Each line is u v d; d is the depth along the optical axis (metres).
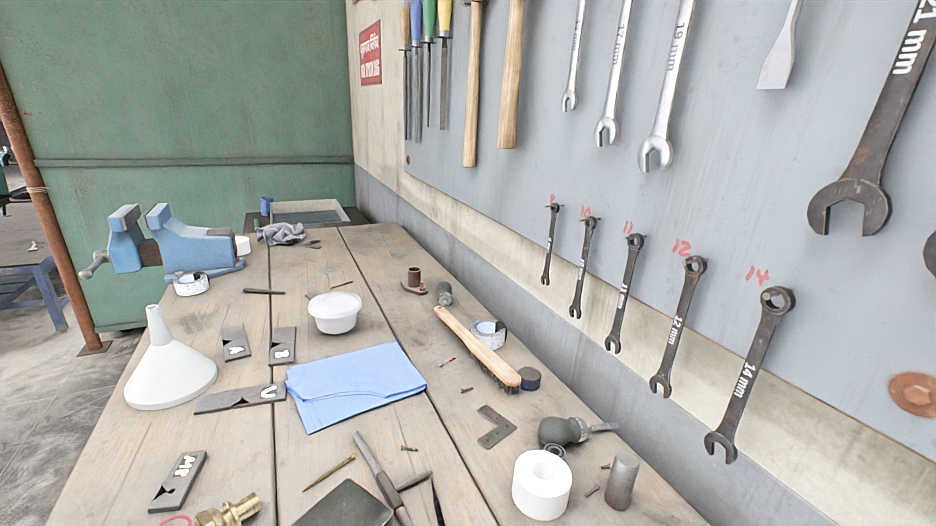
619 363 0.576
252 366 0.670
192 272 0.975
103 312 2.067
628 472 0.433
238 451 0.508
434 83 1.024
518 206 0.734
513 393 0.630
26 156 1.720
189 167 1.987
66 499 0.440
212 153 2.005
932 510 0.299
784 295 0.336
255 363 0.678
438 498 0.454
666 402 0.508
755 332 0.380
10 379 1.867
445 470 0.497
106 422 0.543
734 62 0.368
